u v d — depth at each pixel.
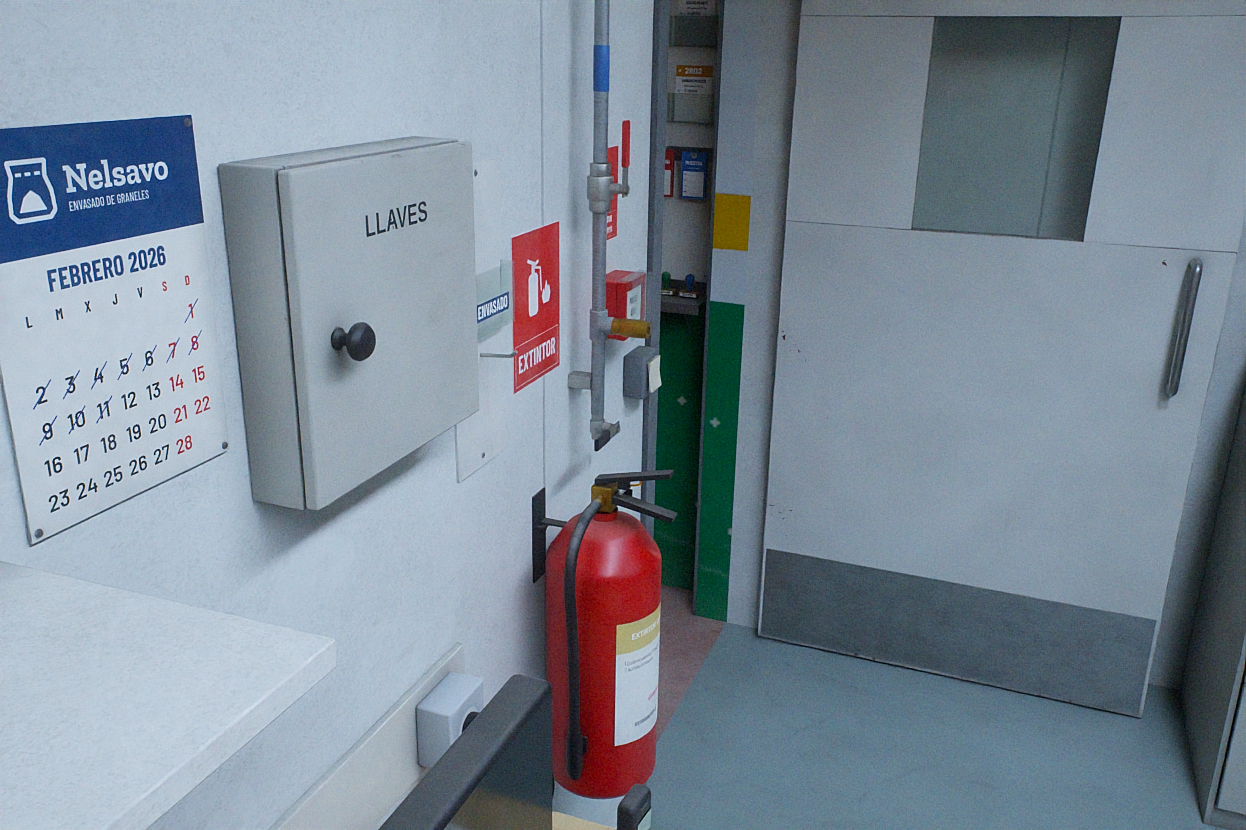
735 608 3.323
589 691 1.566
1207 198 2.491
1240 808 2.483
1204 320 2.568
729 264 2.999
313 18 0.982
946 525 2.944
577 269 1.622
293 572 1.065
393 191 1.006
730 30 2.810
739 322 3.039
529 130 1.412
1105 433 2.724
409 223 1.038
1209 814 2.534
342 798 1.181
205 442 0.917
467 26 1.233
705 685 3.023
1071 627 2.903
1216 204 2.488
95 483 0.814
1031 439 2.793
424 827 0.794
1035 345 2.720
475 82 1.266
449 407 1.161
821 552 3.102
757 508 3.193
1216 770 2.496
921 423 2.884
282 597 1.054
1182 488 2.698
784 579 3.170
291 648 0.646
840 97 2.709
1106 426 2.718
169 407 0.873
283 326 0.916
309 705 1.122
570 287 1.606
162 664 0.629
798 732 2.829
